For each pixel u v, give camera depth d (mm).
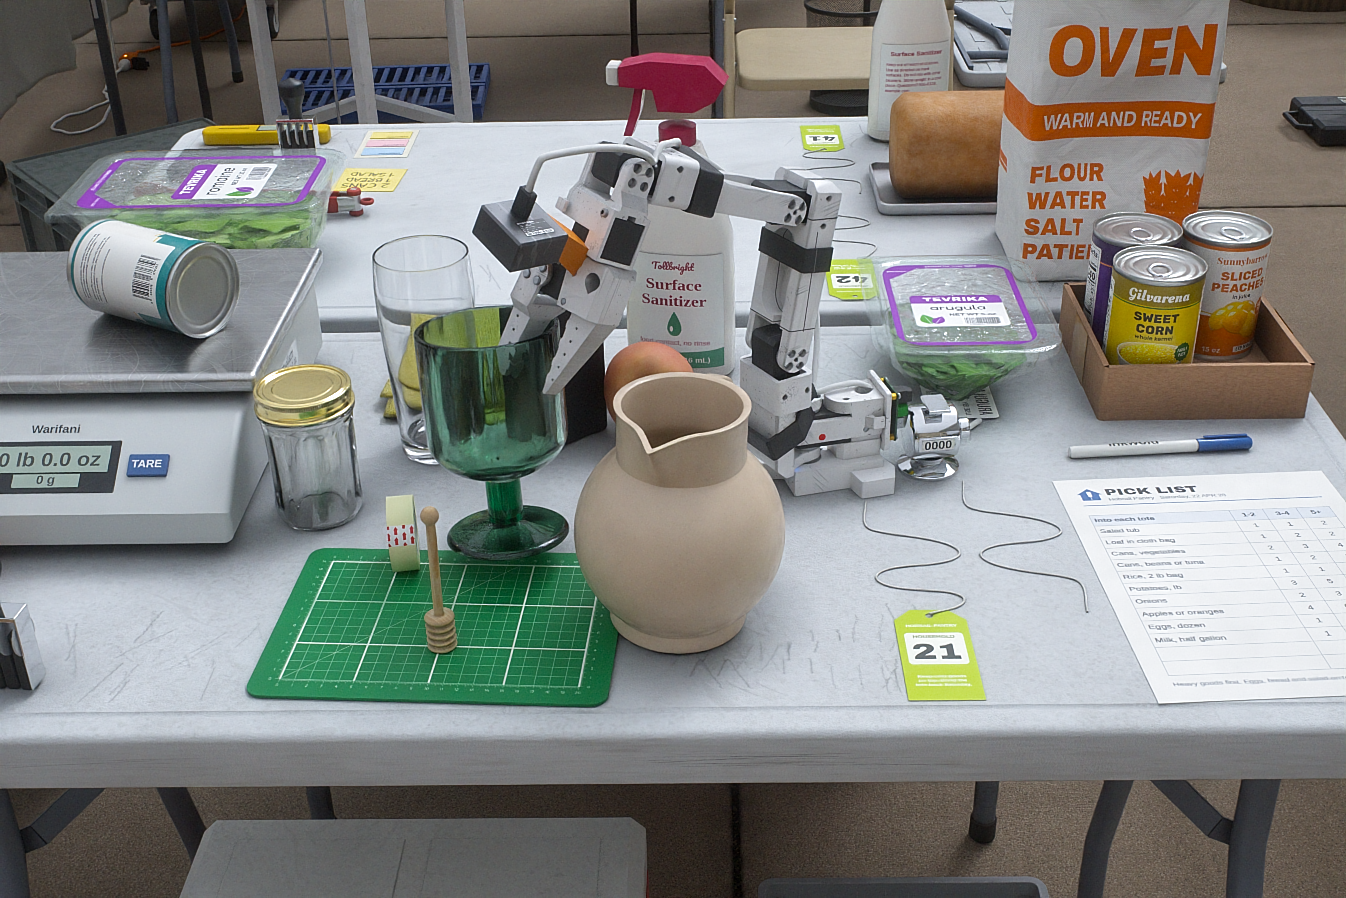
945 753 1016
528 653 1081
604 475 1048
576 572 1165
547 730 1016
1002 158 1632
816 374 1243
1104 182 1556
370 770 1029
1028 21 1548
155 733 1021
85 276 1266
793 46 3444
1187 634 1089
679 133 1327
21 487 1187
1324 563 1160
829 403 1240
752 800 2033
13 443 1205
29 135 4397
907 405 1253
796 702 1035
